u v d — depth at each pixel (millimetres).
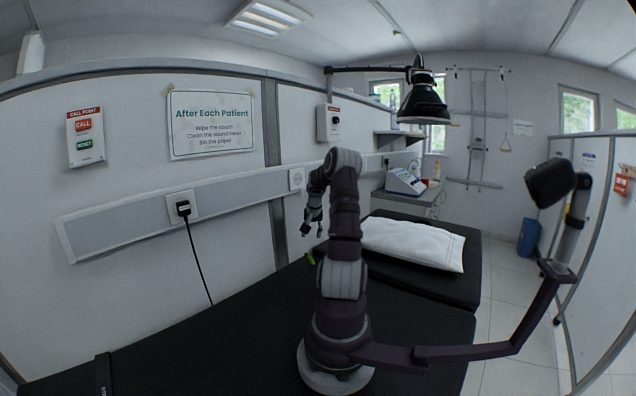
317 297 330
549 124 1363
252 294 622
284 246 919
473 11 1004
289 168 799
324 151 1016
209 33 1627
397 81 2613
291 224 934
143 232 441
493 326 995
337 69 849
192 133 536
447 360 241
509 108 1684
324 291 284
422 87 532
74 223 294
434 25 1450
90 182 345
